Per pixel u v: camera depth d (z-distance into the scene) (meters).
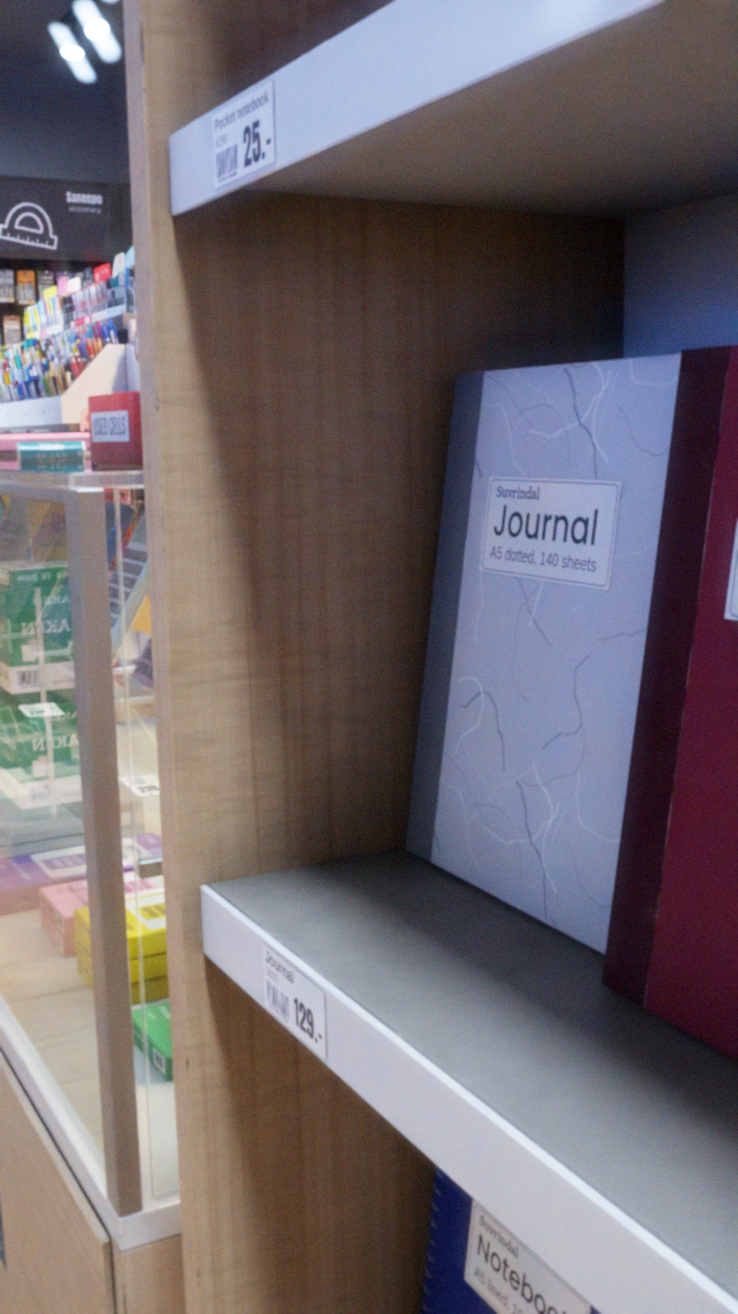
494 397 0.539
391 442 0.565
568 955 0.469
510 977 0.451
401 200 0.549
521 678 0.514
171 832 0.547
